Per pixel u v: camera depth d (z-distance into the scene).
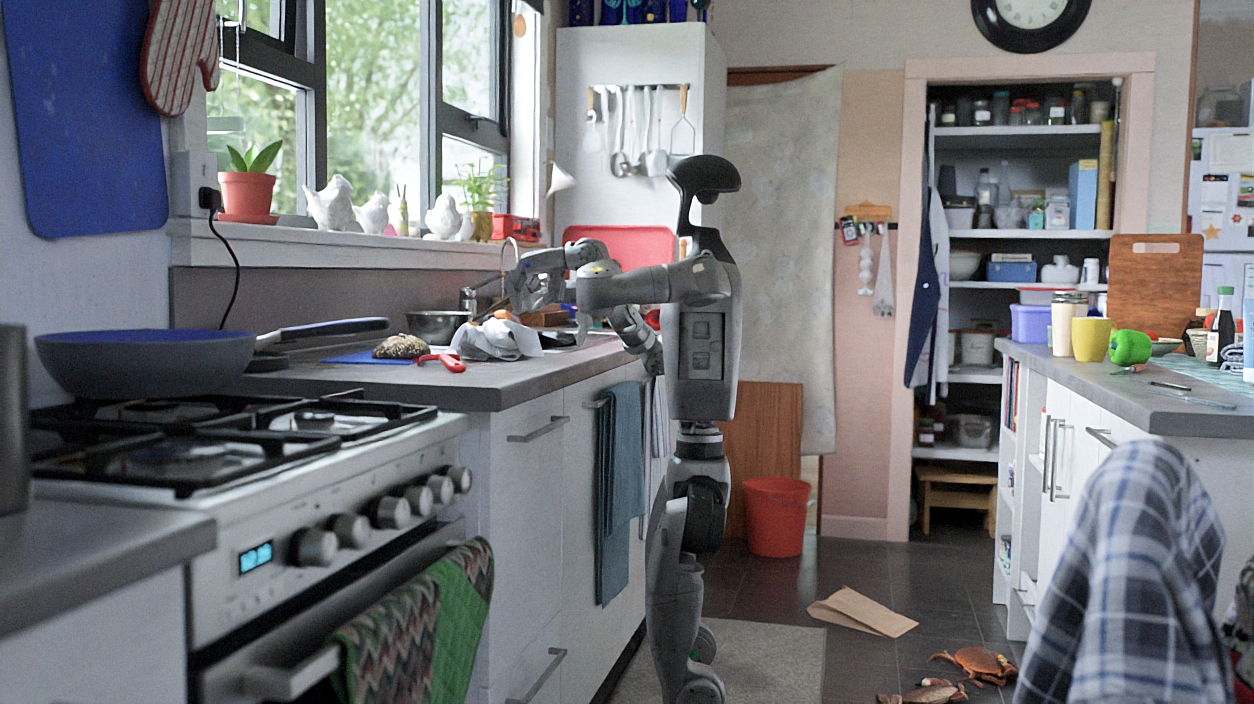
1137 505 0.967
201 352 1.289
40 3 1.394
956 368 4.234
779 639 2.983
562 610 1.922
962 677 2.737
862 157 4.055
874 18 4.005
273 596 0.994
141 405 1.362
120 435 1.071
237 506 0.910
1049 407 2.485
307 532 1.032
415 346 1.875
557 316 3.168
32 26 1.382
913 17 3.969
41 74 1.399
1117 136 4.196
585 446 2.044
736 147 4.179
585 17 4.086
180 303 1.702
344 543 1.085
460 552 1.311
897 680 2.710
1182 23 3.743
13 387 0.828
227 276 1.826
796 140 4.113
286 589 1.019
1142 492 0.983
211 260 1.736
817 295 4.147
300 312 2.067
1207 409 1.555
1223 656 0.930
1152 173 3.804
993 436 4.233
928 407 4.635
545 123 3.571
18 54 1.360
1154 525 0.951
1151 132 3.795
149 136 1.612
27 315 1.406
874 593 3.447
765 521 3.852
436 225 2.771
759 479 4.069
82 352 1.238
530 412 1.695
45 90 1.406
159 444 1.071
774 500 3.824
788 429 4.065
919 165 3.986
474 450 1.522
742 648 2.907
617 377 2.293
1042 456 2.846
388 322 1.497
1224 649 0.925
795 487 4.036
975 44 3.922
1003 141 4.406
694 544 1.696
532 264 1.769
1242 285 4.053
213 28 1.686
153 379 1.267
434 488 1.301
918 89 3.967
